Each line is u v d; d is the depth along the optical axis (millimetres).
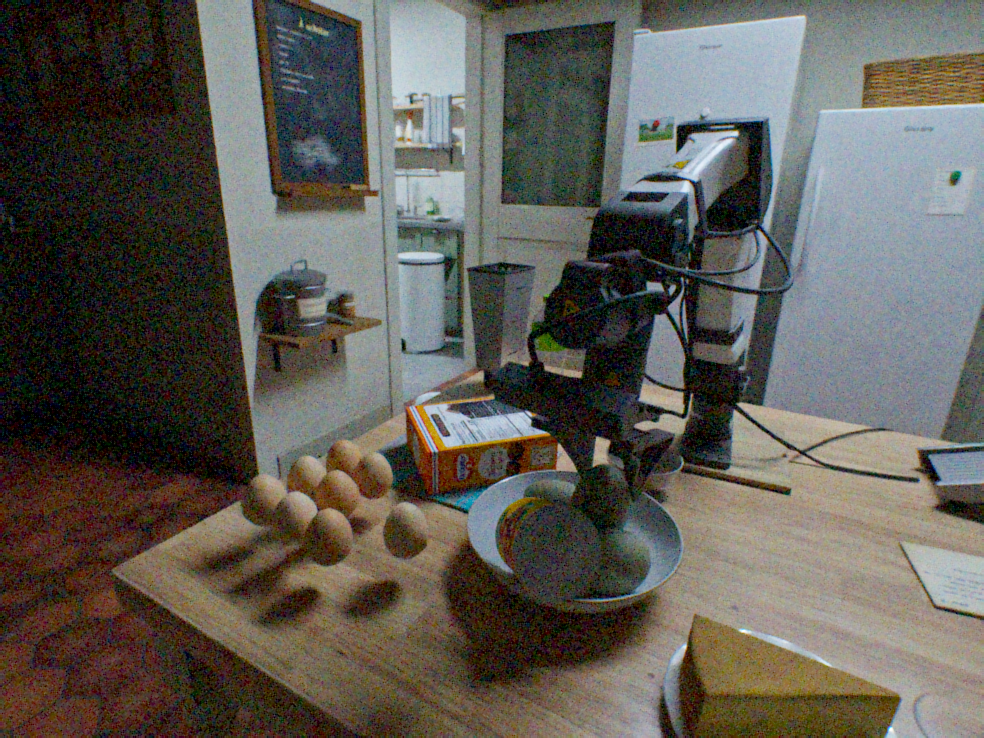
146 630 1431
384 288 2557
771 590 530
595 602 443
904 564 572
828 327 2021
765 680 362
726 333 714
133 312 2336
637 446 445
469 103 3121
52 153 2321
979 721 402
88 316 2548
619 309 419
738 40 1916
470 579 535
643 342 473
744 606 509
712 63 1974
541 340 902
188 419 2344
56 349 2611
